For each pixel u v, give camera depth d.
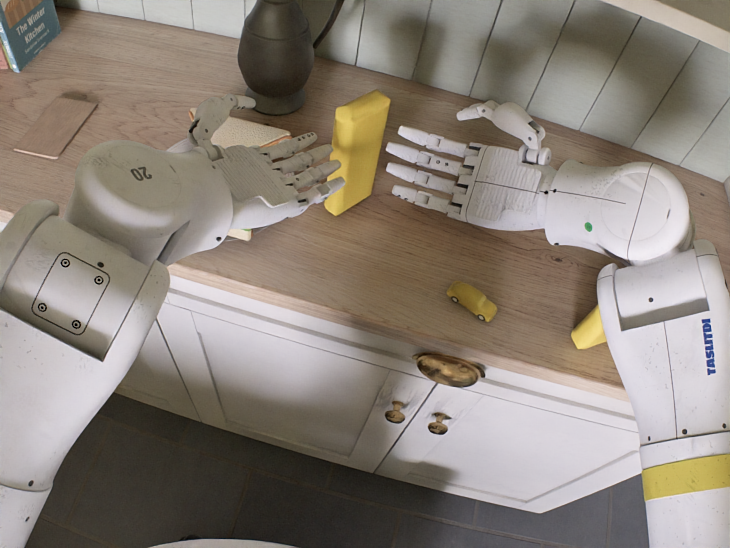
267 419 1.154
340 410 0.986
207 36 0.866
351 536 1.271
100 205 0.300
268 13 0.651
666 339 0.354
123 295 0.284
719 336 0.334
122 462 1.290
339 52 0.849
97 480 1.253
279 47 0.675
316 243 0.656
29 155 0.676
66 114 0.721
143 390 1.238
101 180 0.303
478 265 0.670
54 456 0.269
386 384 0.815
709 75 0.700
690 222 0.407
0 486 0.241
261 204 0.444
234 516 1.260
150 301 0.287
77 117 0.720
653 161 0.843
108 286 0.281
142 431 1.343
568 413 0.752
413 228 0.689
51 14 0.794
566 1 0.683
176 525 1.226
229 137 0.656
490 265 0.673
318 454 1.262
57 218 0.289
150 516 1.228
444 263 0.665
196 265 0.617
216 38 0.865
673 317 0.365
